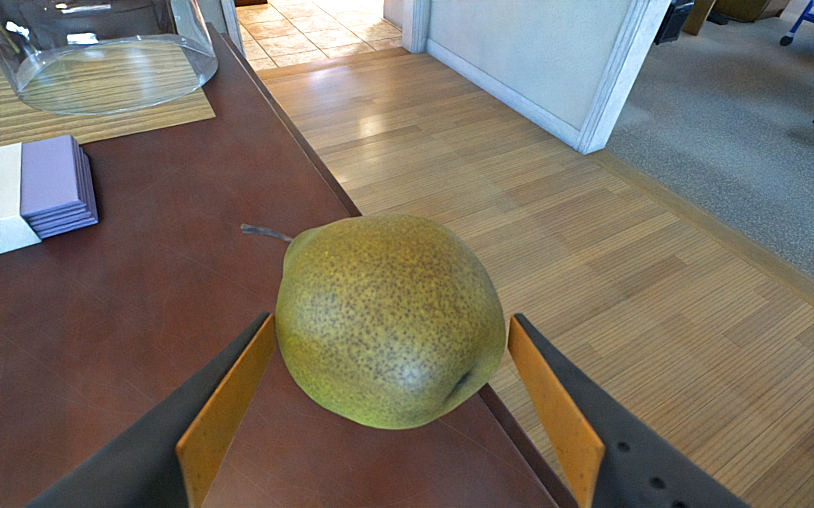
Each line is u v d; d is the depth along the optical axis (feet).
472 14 7.301
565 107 6.229
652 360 3.794
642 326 4.054
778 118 7.243
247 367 0.385
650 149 6.373
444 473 0.774
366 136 6.356
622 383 3.624
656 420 3.404
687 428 3.365
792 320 4.168
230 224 1.229
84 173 1.300
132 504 0.225
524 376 0.420
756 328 4.084
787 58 9.305
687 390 3.599
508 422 0.918
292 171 1.426
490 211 5.202
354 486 0.754
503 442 0.817
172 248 1.153
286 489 0.746
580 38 5.635
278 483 0.753
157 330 0.968
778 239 5.017
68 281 1.060
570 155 6.176
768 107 7.534
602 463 0.270
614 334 3.978
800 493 3.056
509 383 3.588
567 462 0.316
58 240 1.159
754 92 7.969
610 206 5.357
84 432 0.803
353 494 0.744
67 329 0.961
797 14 11.771
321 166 1.578
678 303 4.271
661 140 6.575
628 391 3.573
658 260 4.698
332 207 1.300
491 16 6.924
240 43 7.034
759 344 3.954
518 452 0.807
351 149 6.088
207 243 1.171
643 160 6.148
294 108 6.900
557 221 5.112
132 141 1.523
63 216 1.150
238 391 0.363
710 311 4.212
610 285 4.411
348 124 6.593
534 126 6.753
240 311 1.013
